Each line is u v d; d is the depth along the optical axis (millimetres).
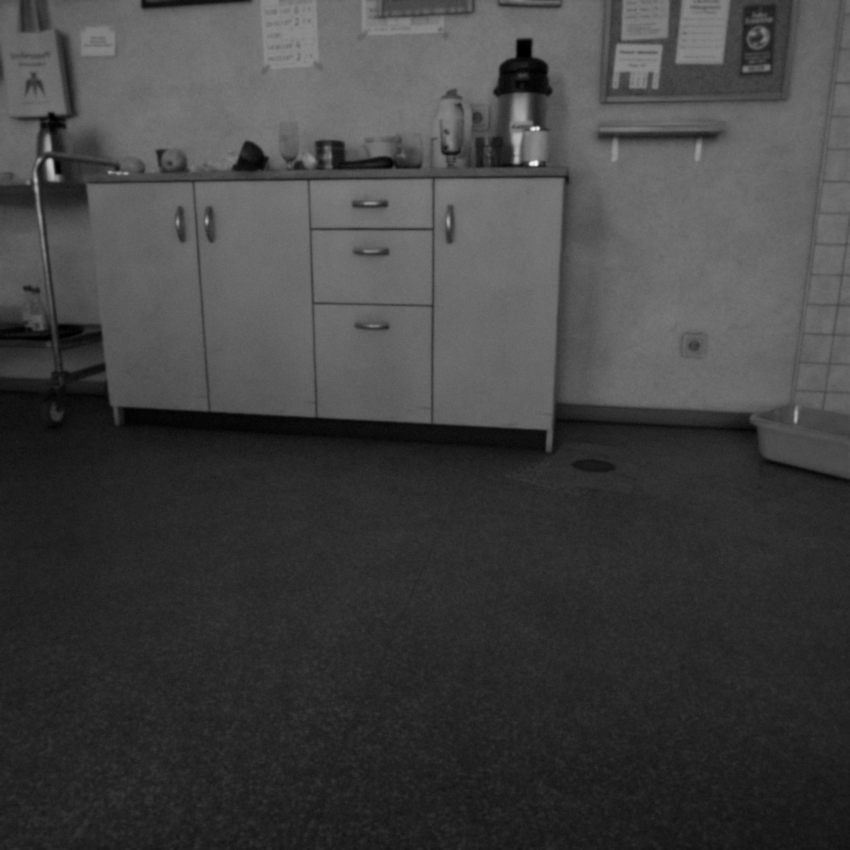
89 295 3095
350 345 2437
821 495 2031
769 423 2242
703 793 959
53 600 1452
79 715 1110
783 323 2582
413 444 2499
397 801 947
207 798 950
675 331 2662
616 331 2704
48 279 2548
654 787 970
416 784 976
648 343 2692
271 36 2677
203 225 2432
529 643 1310
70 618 1385
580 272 2676
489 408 2398
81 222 3017
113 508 1927
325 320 2432
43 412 2625
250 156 2288
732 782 978
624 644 1306
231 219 2407
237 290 2466
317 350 2464
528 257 2251
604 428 2701
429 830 901
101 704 1136
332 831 899
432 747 1047
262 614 1405
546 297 2271
